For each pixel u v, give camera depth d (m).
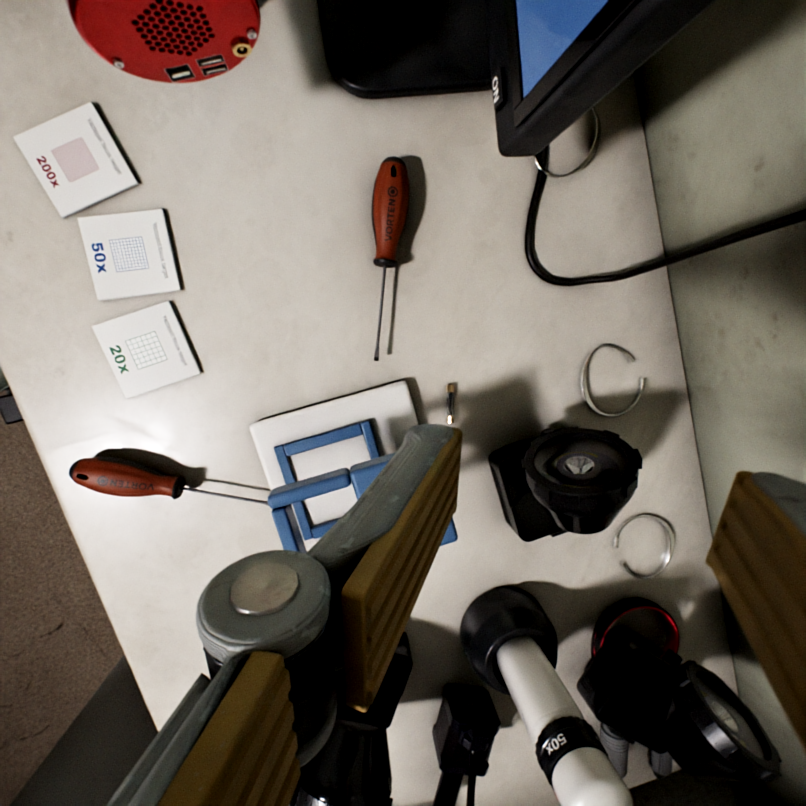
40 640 1.071
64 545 1.048
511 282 0.347
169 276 0.313
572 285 0.348
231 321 0.326
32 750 1.104
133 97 0.300
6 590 1.046
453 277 0.341
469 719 0.350
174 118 0.304
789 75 0.238
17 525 1.030
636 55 0.159
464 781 0.402
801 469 0.296
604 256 0.353
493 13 0.219
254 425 0.327
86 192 0.300
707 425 0.369
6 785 1.108
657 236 0.356
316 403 0.341
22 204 0.300
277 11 0.303
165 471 0.334
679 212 0.335
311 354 0.336
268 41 0.305
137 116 0.302
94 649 1.089
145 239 0.308
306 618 0.052
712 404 0.357
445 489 0.095
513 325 0.352
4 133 0.294
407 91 0.311
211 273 0.320
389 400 0.336
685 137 0.311
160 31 0.194
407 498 0.077
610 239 0.352
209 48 0.210
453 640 0.382
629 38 0.149
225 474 0.340
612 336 0.363
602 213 0.348
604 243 0.352
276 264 0.325
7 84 0.290
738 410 0.333
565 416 0.367
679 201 0.332
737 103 0.269
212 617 0.052
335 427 0.333
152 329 0.316
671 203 0.340
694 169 0.311
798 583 0.066
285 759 0.050
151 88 0.300
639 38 0.149
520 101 0.205
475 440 0.361
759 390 0.310
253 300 0.326
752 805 0.458
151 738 0.527
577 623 0.395
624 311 0.361
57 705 1.097
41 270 0.307
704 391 0.361
